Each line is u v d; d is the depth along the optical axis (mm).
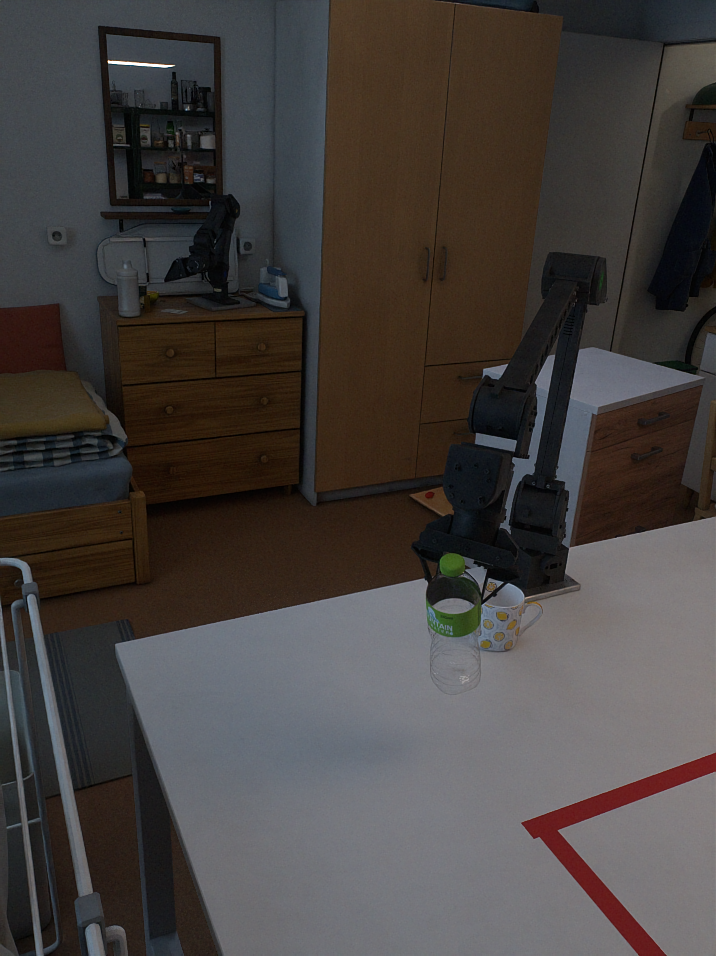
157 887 1417
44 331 3326
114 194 3312
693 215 4439
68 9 3024
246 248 3644
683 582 1525
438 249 3388
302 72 3140
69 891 1793
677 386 2662
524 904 874
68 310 3426
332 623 1344
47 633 2663
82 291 3420
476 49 3131
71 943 1682
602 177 4083
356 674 1223
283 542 3312
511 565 975
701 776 1062
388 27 2960
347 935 831
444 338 3566
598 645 1323
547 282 1224
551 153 3909
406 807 990
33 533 2727
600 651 1308
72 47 3075
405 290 3396
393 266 3331
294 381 3479
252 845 927
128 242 3385
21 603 1207
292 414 3535
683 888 903
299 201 3331
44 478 2697
